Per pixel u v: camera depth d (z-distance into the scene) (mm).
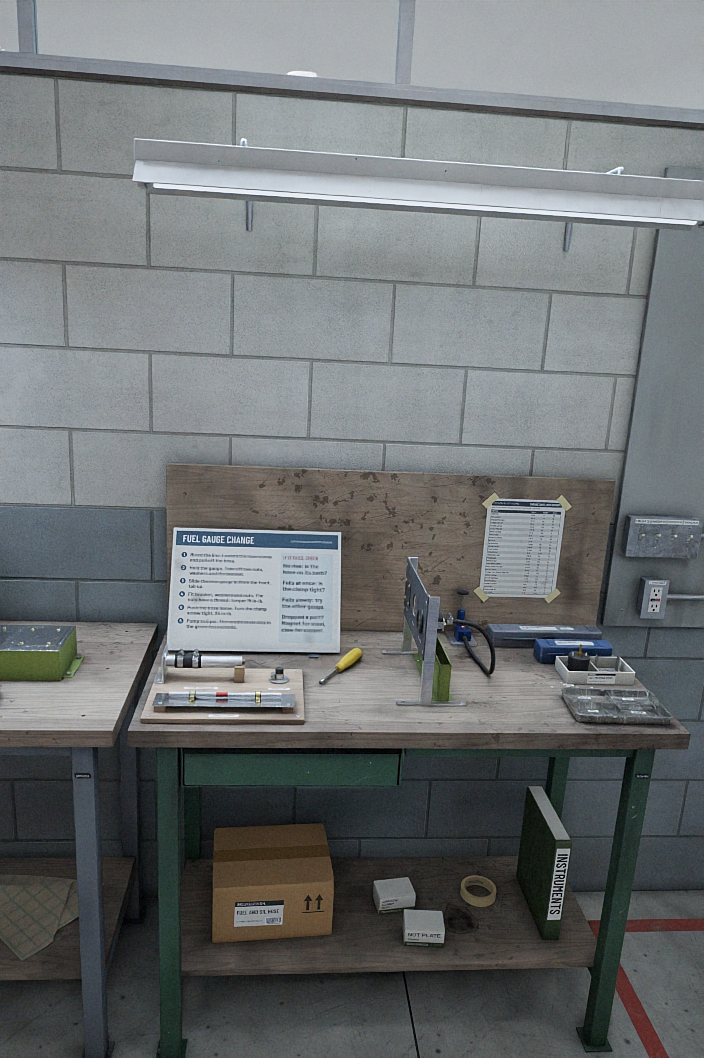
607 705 1802
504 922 2083
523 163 1947
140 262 1934
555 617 2232
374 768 1731
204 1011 2026
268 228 1938
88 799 1684
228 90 1851
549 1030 2026
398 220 1958
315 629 2026
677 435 2145
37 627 1907
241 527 2089
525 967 1957
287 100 1867
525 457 2144
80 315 1954
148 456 2059
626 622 2279
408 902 2096
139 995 2063
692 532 2174
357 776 1733
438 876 2244
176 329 1982
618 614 2271
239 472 2050
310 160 1601
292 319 1999
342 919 2062
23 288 1927
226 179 1570
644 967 2246
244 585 2033
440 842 2444
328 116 1884
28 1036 1930
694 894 2554
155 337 1983
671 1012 2100
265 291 1976
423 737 1667
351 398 2063
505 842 2464
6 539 2085
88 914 1758
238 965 1898
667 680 2361
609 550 2236
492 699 1829
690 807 2487
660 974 2224
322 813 2382
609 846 2500
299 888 1957
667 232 2002
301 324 2004
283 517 2091
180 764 1693
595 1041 1977
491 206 1612
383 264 1982
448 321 2032
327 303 1996
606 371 2101
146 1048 1916
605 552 2193
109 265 1930
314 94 1865
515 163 1946
